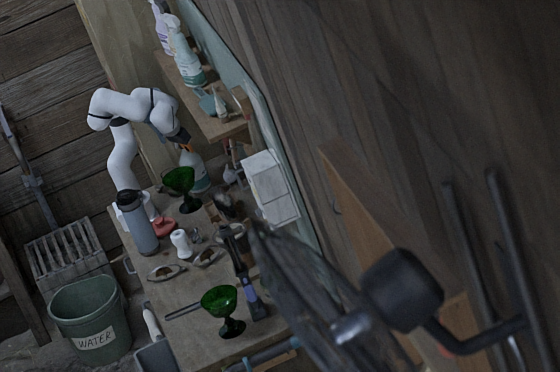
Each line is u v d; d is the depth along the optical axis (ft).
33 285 25.113
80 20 23.454
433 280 8.712
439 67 8.629
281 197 16.689
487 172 8.257
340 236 15.144
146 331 23.140
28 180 23.881
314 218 16.436
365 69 10.563
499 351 9.960
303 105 13.827
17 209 24.443
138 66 20.056
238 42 16.134
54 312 22.765
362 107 11.243
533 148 7.563
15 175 24.177
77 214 24.741
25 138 23.979
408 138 10.205
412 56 9.116
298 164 15.772
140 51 19.981
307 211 16.736
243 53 16.133
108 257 25.083
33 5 23.157
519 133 7.681
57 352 23.420
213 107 17.871
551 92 6.914
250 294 17.438
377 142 11.278
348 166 12.275
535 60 6.934
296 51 12.934
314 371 19.639
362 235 13.069
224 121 17.678
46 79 23.681
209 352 17.312
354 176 12.134
